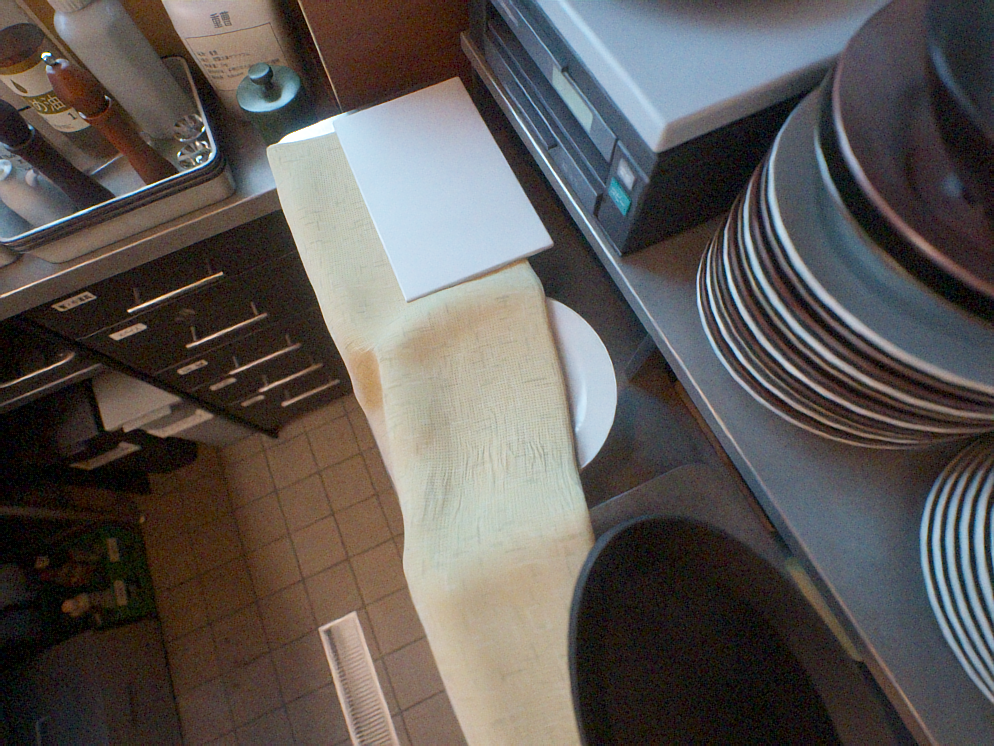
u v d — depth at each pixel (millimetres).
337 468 1456
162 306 810
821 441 368
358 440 1481
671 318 410
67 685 1083
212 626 1330
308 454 1477
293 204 511
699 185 371
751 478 369
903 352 240
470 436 401
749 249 304
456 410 412
